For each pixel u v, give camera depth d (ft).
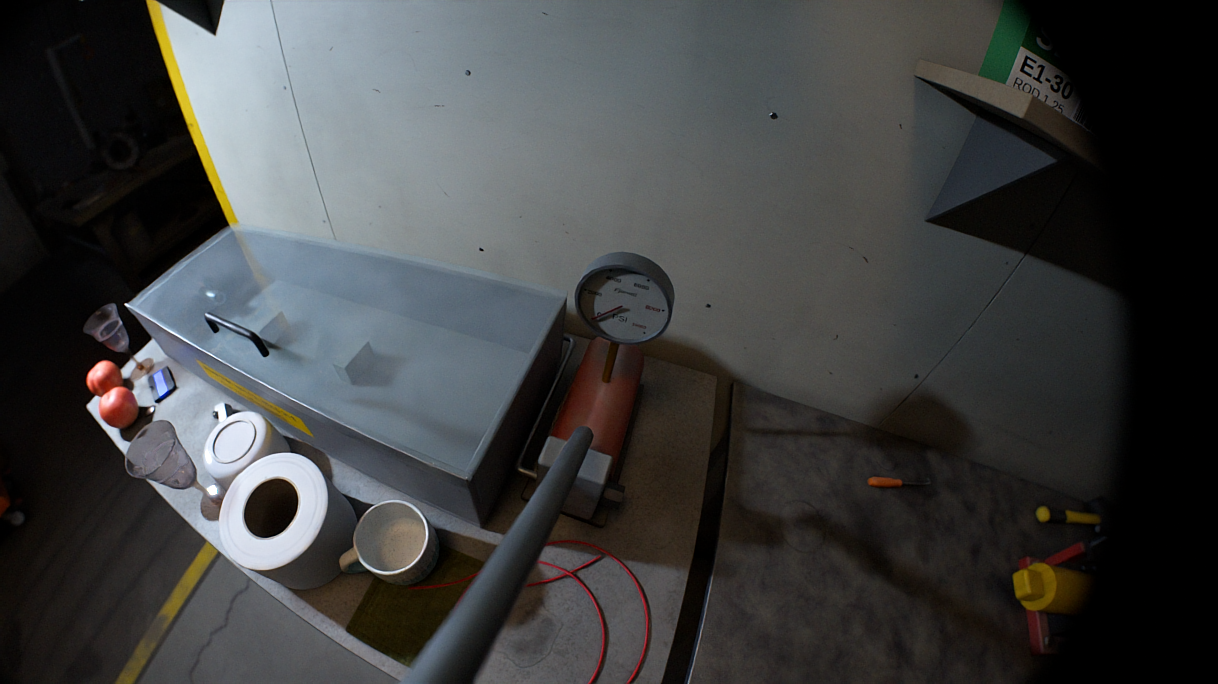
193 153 7.737
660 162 1.541
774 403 2.051
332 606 1.383
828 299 1.603
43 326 7.230
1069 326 0.919
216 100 2.132
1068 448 1.201
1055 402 1.144
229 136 2.355
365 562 1.296
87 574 3.389
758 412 2.014
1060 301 0.903
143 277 8.372
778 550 1.495
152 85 12.831
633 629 1.334
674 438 1.926
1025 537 1.236
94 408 2.017
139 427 1.934
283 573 1.223
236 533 1.241
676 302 2.018
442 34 1.445
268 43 1.697
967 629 1.036
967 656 0.951
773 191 1.406
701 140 1.399
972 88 0.549
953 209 0.953
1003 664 0.850
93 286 8.377
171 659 2.960
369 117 1.896
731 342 2.038
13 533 3.458
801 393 2.049
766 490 1.700
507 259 2.278
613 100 1.428
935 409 1.645
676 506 1.682
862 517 1.541
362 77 1.723
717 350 2.117
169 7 1.356
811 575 1.395
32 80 7.509
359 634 1.312
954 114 0.821
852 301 1.544
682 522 1.628
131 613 3.205
